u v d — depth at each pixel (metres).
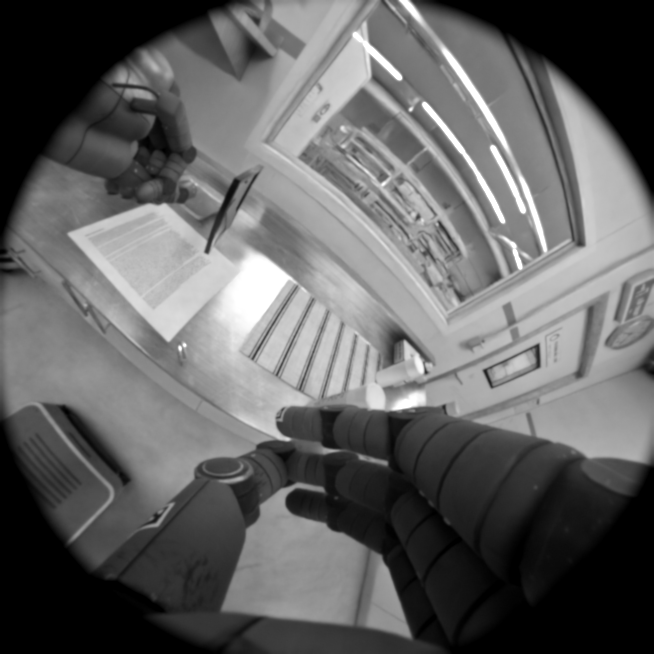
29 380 0.314
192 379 0.325
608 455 0.533
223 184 0.554
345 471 0.100
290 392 0.473
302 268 0.721
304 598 0.609
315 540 0.928
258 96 0.343
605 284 0.414
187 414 0.893
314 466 0.111
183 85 0.286
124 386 0.675
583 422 0.787
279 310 0.560
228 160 0.526
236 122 0.411
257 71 0.280
